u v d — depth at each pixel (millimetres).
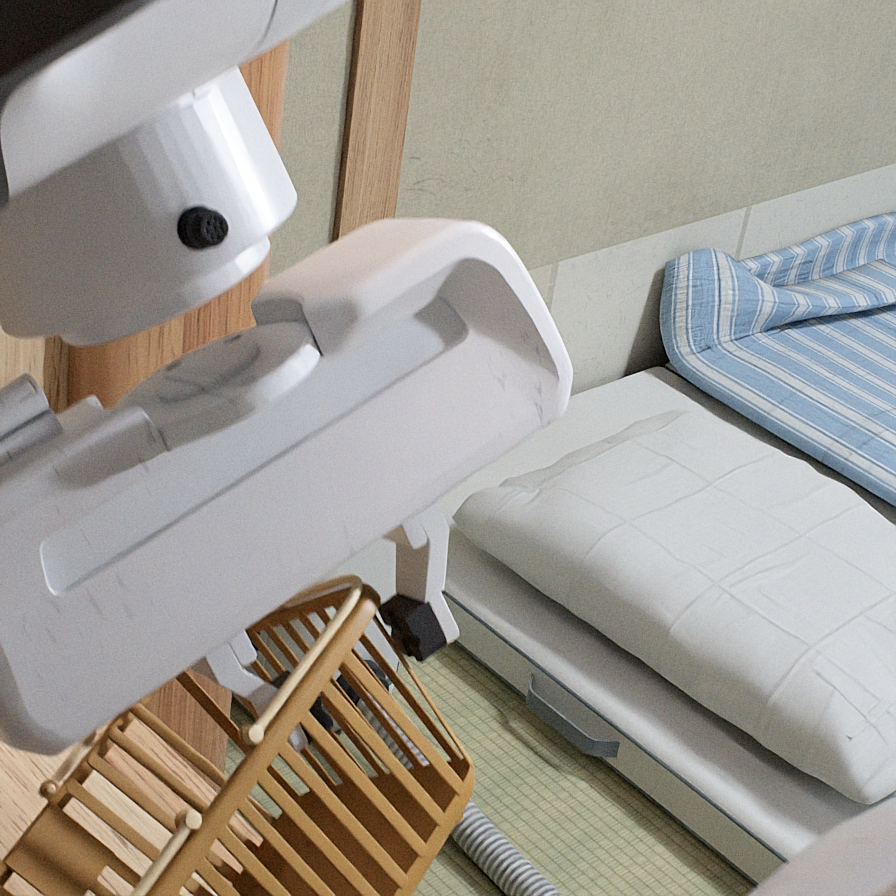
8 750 881
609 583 2109
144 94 388
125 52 372
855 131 2877
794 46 2667
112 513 511
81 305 484
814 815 1975
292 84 2080
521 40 2290
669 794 2037
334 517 542
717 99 2608
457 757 602
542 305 566
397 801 631
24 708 502
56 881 628
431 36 2186
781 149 2770
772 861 1946
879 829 348
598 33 2377
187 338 852
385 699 570
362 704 2024
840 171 2904
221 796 523
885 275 2876
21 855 625
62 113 366
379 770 636
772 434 2642
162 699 964
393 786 634
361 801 649
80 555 507
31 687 502
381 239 557
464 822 1951
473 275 552
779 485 2271
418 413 553
